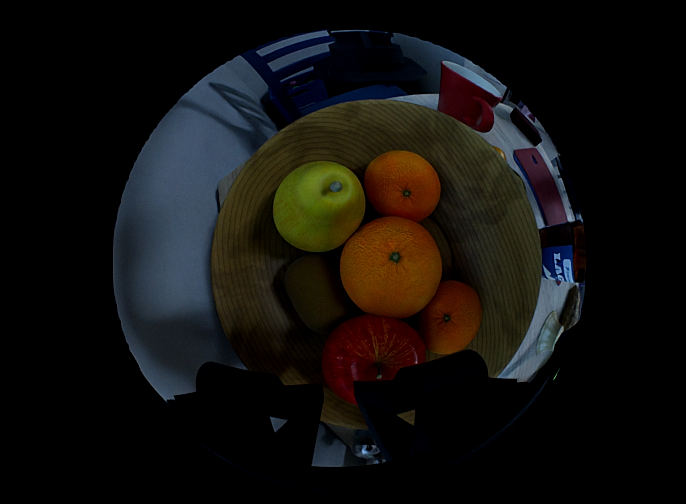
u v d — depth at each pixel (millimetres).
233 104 363
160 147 90
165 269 118
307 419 61
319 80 632
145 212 90
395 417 61
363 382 81
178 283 133
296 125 127
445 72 83
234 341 135
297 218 113
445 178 159
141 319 62
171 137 111
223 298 140
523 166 161
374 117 132
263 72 235
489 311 149
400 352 114
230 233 145
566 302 146
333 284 151
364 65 167
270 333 163
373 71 185
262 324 162
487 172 126
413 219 152
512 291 131
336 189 76
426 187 132
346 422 125
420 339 122
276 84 316
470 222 163
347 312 154
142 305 70
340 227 117
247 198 146
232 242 148
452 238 177
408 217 150
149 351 56
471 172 140
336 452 187
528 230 110
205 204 213
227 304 142
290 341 171
